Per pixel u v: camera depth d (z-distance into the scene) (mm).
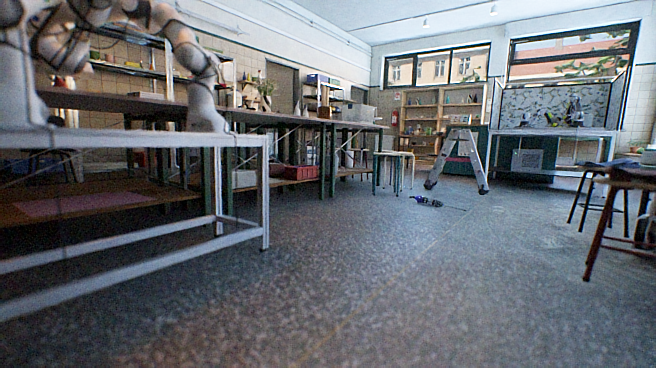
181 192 2013
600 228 1322
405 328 975
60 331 910
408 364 818
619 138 5928
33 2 864
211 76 1384
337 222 2190
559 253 1696
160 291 1158
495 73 7028
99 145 923
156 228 1482
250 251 1588
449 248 1723
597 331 990
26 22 1338
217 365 794
